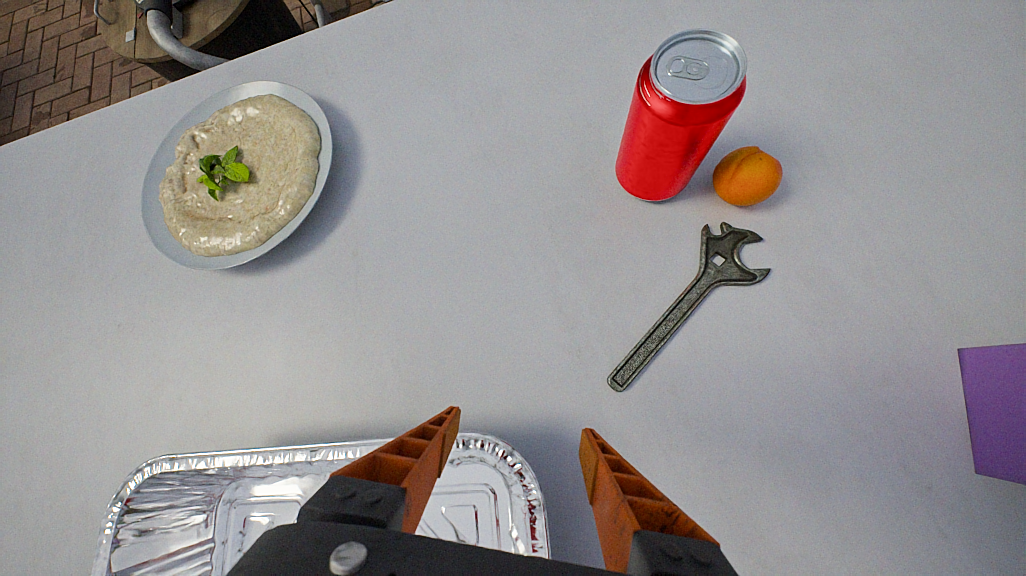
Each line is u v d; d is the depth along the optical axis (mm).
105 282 398
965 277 275
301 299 356
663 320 294
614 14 387
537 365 306
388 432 311
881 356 270
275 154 380
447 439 133
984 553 234
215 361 353
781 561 248
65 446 354
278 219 357
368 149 391
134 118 458
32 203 447
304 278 362
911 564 238
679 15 374
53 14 1926
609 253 321
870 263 288
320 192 356
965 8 330
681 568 74
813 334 281
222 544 307
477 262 338
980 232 281
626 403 288
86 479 342
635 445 280
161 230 380
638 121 247
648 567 75
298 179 361
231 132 399
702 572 74
